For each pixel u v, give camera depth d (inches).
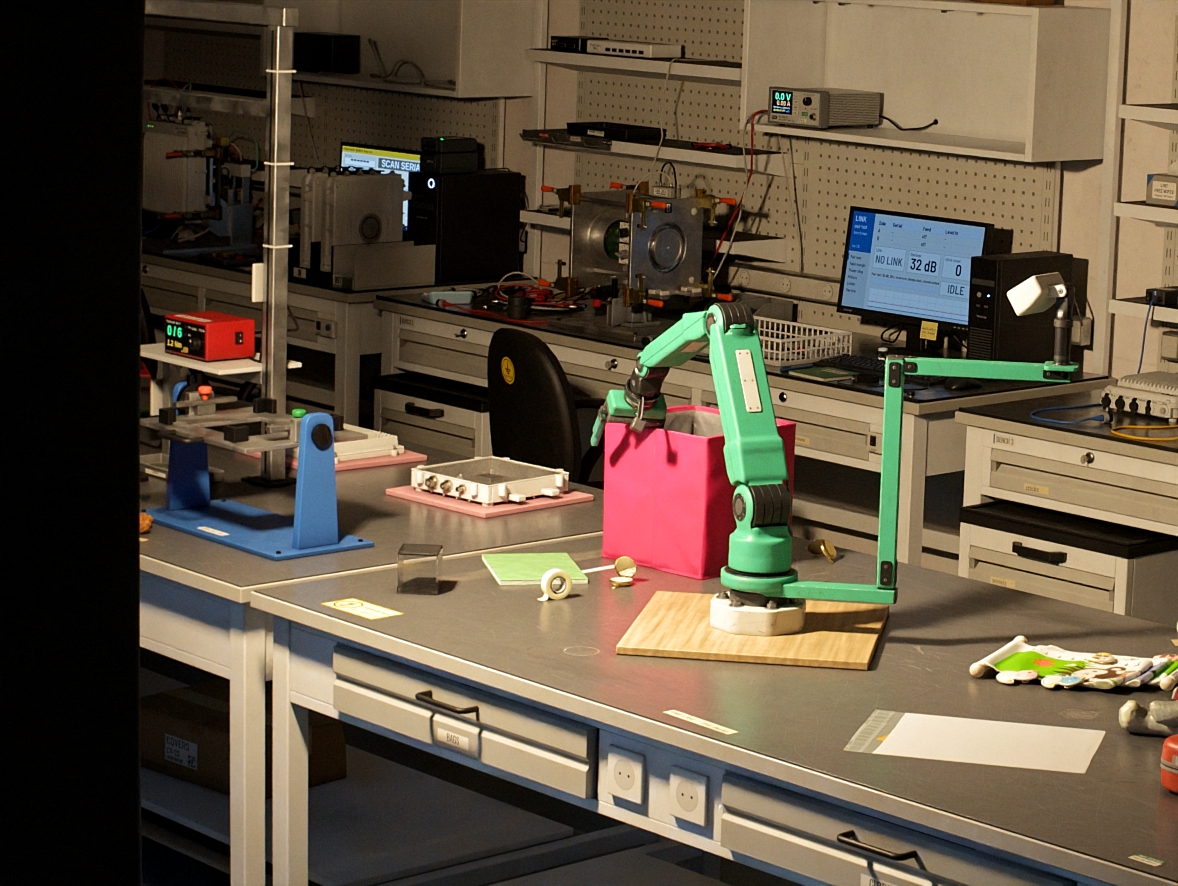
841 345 342.51
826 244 368.35
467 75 395.49
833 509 366.90
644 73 380.90
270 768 251.32
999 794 174.27
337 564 225.80
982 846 170.61
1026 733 187.53
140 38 79.95
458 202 395.86
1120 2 335.05
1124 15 335.64
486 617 211.50
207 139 412.44
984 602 223.68
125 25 79.54
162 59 468.69
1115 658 206.47
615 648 204.51
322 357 438.33
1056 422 305.88
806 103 352.08
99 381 80.25
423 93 400.14
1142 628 217.52
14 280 77.90
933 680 199.97
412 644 203.26
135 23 79.76
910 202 358.44
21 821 79.87
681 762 187.46
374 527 239.80
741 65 369.38
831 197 367.26
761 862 183.14
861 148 363.31
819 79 367.23
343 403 385.03
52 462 79.42
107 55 79.23
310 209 389.72
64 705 80.53
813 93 352.04
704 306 370.28
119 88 79.64
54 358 79.10
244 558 226.13
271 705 260.71
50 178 78.36
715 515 227.08
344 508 246.63
